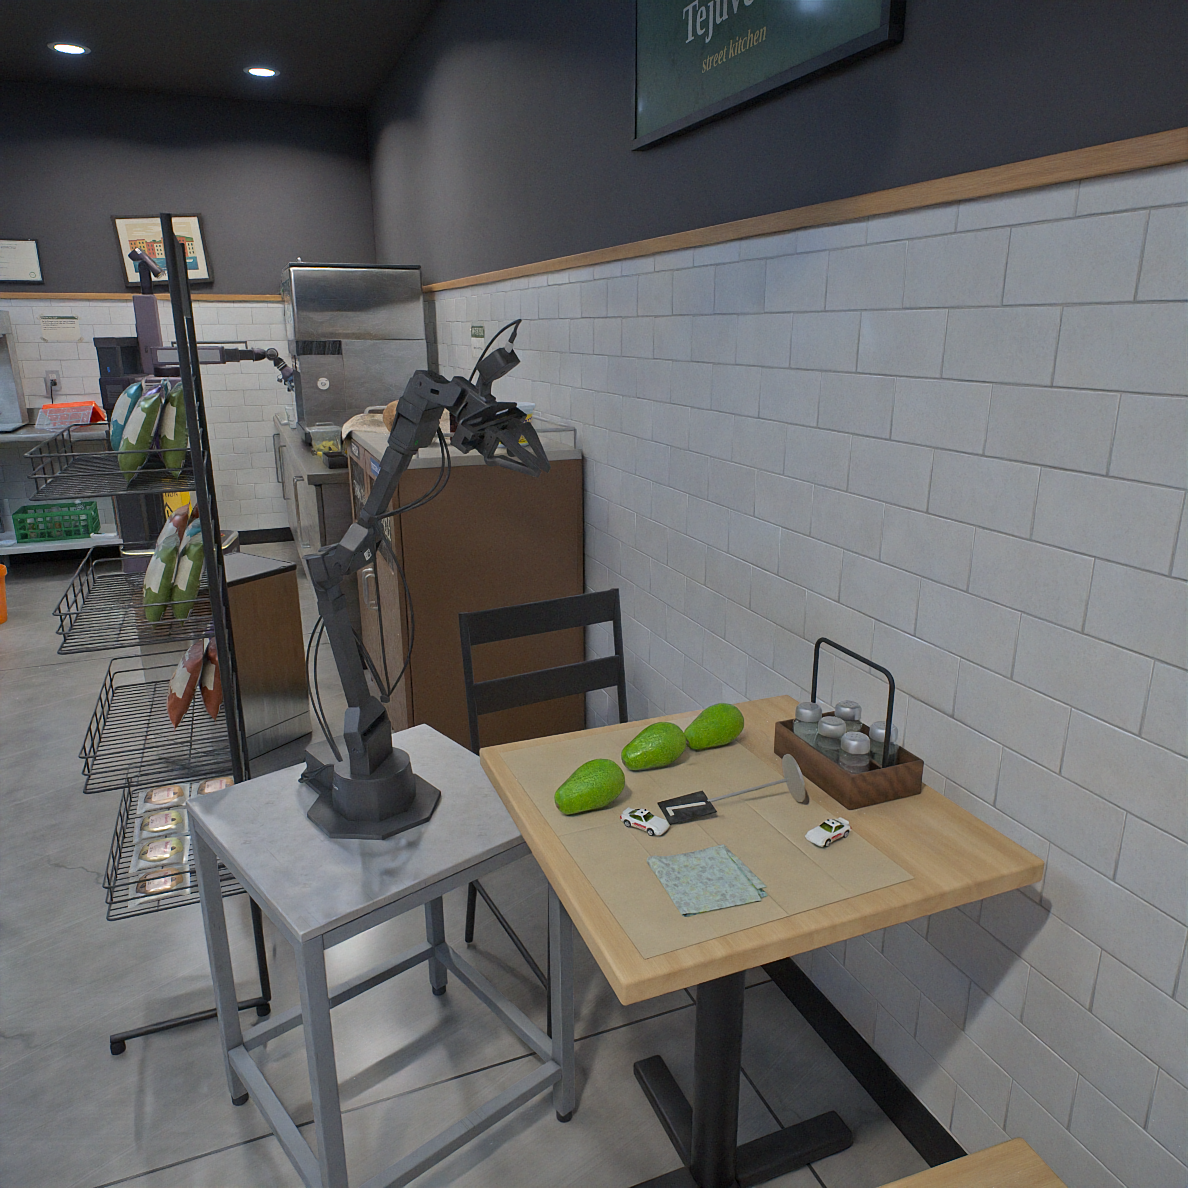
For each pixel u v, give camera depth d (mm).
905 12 1339
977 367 1284
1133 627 1100
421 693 2746
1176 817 1075
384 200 5444
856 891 1100
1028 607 1246
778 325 1733
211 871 1562
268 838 1419
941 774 1448
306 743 3184
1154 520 1060
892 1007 1632
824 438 1636
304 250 5777
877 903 1078
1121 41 1034
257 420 5936
